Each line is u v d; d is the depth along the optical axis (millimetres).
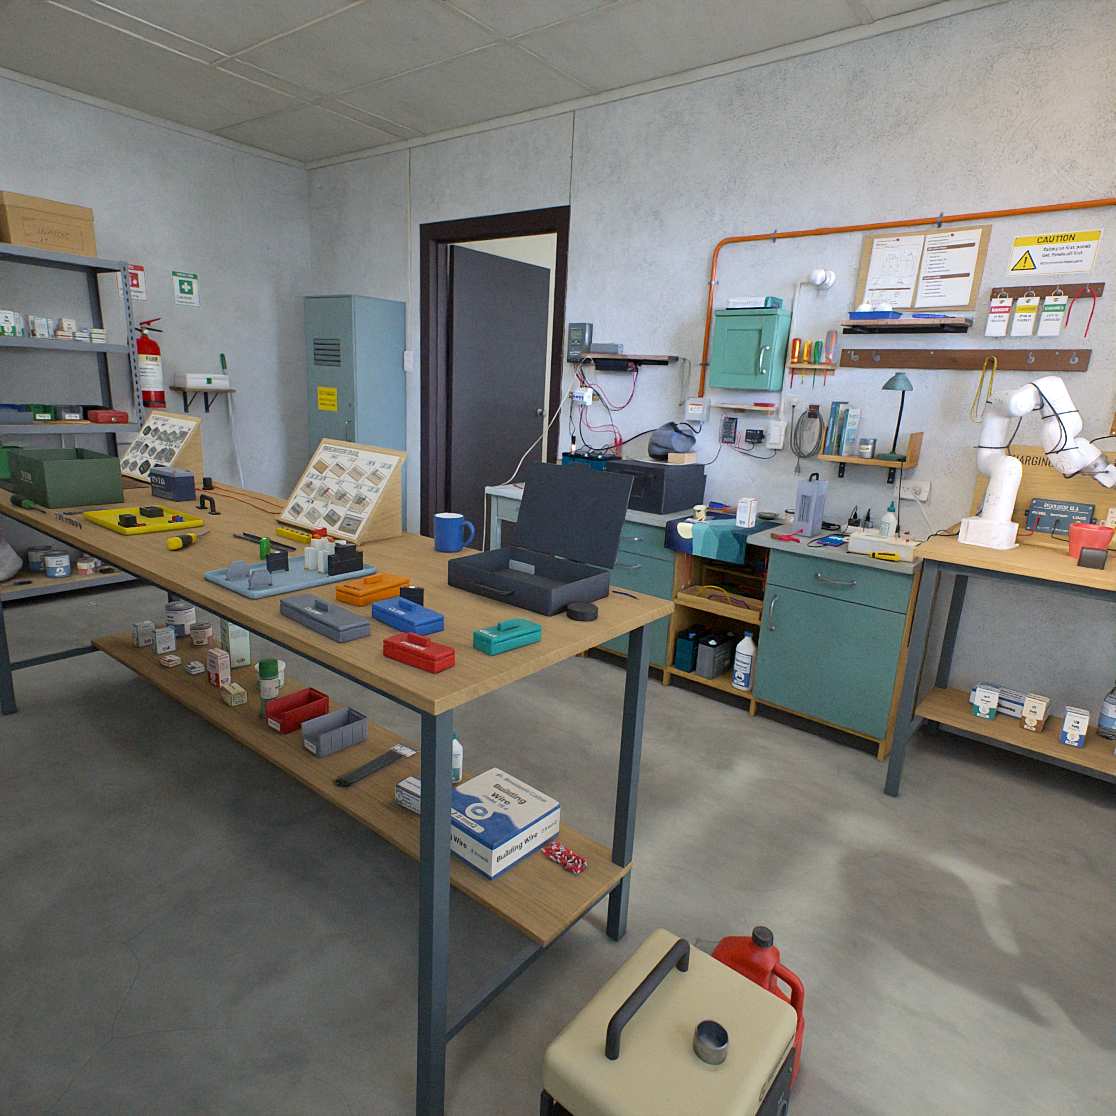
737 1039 1158
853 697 2645
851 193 2813
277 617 1333
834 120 2813
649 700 3030
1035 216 2476
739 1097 1070
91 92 3877
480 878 1623
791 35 2792
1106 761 2329
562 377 3834
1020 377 2568
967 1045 1528
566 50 2995
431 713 1038
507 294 4836
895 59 2660
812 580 2669
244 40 3106
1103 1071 1500
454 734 1959
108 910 1764
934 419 2753
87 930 1704
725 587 3250
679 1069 1103
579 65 3127
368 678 1124
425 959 1204
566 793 2324
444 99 3595
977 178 2559
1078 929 1880
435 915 1174
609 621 1405
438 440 4626
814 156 2876
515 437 5179
